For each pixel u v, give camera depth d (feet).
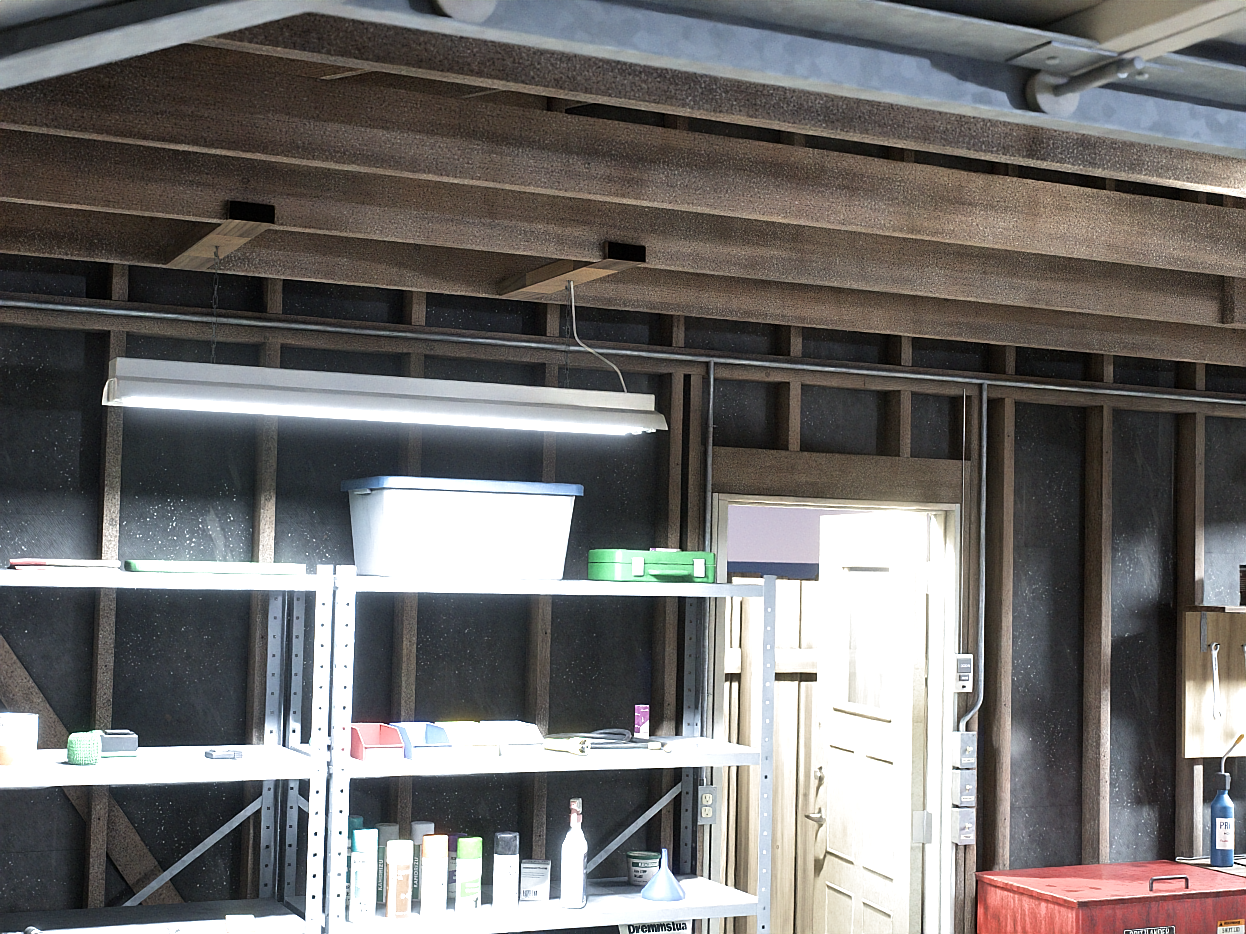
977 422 18.807
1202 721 19.890
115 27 3.804
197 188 11.315
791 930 22.112
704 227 12.871
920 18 4.447
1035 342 16.612
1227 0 4.251
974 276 13.876
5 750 13.204
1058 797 19.437
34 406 15.016
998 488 19.008
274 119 9.504
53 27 3.749
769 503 17.860
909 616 19.036
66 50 3.551
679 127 17.424
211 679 15.559
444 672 16.477
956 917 18.455
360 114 9.710
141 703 15.296
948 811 18.492
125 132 9.166
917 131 8.844
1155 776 20.022
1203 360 17.480
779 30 4.630
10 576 13.081
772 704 15.765
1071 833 19.485
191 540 15.530
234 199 11.413
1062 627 19.542
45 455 15.041
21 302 14.654
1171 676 20.177
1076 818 19.523
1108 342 16.981
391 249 13.956
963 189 11.415
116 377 11.791
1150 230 12.065
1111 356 19.614
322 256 13.715
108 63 9.143
